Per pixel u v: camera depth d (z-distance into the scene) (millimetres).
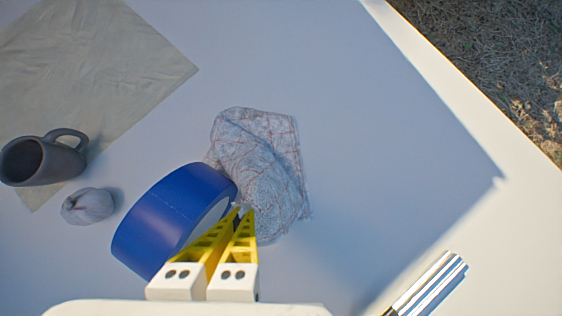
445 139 269
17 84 279
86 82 281
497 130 273
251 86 283
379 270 233
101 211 220
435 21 1197
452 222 246
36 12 307
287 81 285
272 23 307
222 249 100
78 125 267
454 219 247
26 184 197
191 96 279
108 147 261
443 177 258
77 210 205
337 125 272
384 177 257
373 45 300
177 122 270
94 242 236
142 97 277
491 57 1149
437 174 259
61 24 302
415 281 227
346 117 274
